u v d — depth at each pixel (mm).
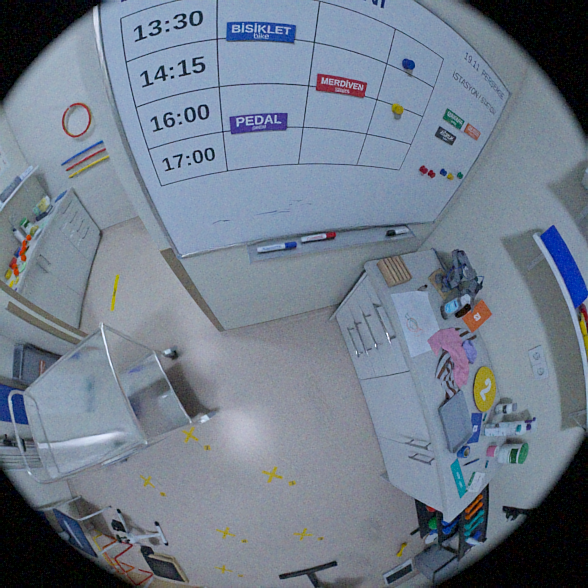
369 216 680
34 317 551
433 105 289
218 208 490
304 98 286
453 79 197
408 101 290
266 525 695
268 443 1060
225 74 209
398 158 459
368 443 1064
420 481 519
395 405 795
